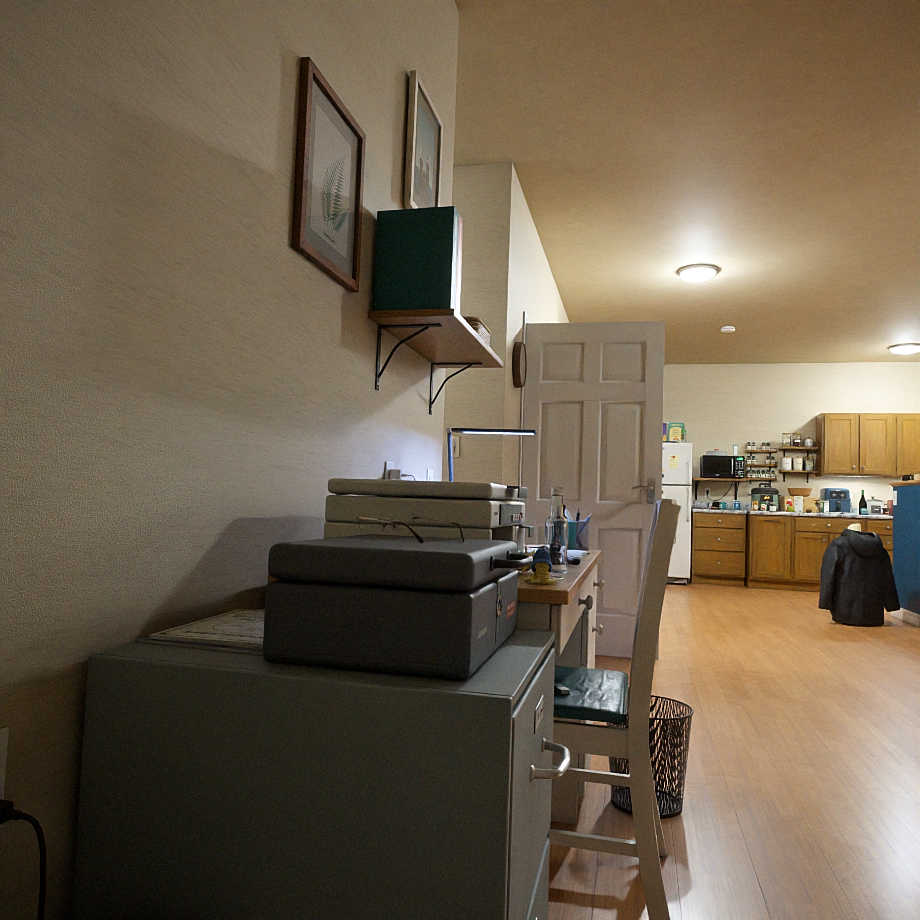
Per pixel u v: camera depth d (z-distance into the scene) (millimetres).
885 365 8836
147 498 1073
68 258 915
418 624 885
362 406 1904
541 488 4469
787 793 2311
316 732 855
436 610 881
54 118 889
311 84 1529
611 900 1645
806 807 2206
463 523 1322
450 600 878
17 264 841
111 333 993
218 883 872
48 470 891
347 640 906
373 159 1945
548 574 1344
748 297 6382
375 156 1959
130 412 1033
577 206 4574
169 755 900
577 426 4446
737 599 7377
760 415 9144
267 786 865
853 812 2181
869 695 3615
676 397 9407
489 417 3944
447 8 2639
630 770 1520
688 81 3197
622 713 1545
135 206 1034
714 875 1774
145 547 1071
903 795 2329
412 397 2324
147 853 898
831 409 8949
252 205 1345
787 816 2135
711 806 2188
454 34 2743
